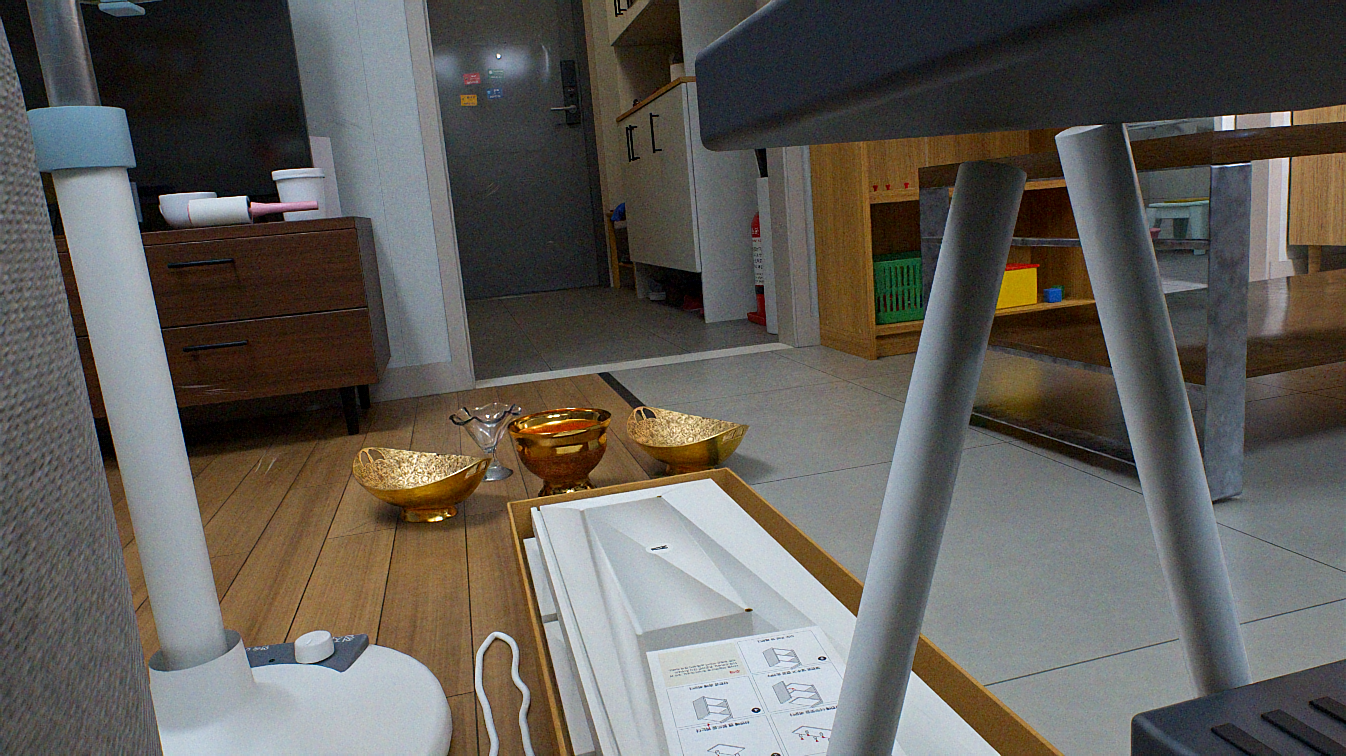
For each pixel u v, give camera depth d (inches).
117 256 22.72
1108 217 10.77
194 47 71.05
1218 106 8.70
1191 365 43.36
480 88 188.47
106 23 69.26
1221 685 12.38
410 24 82.25
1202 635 12.22
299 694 27.72
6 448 5.98
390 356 85.46
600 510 42.90
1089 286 93.76
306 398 84.83
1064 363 49.66
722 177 121.75
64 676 6.35
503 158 191.83
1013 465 50.88
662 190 135.97
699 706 25.31
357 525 50.22
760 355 94.38
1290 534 38.42
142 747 7.53
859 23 5.43
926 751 22.46
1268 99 8.30
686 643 29.09
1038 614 33.28
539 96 191.83
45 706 6.04
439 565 43.20
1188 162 40.15
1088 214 10.90
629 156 150.45
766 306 109.14
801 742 23.23
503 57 188.74
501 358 107.81
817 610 30.61
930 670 27.20
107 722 6.93
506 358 107.47
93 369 65.53
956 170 56.85
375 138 83.40
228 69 71.90
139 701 7.59
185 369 67.13
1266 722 11.32
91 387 65.67
